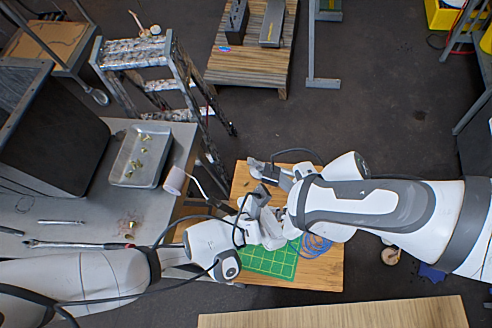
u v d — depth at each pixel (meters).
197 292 1.323
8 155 0.456
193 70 1.076
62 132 0.549
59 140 0.544
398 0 2.262
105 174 0.646
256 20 1.942
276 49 1.818
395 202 0.196
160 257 0.428
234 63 1.765
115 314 1.284
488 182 0.169
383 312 0.693
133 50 0.891
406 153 1.645
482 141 1.349
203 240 0.404
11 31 2.122
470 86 1.866
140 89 1.110
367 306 0.699
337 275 0.729
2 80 0.543
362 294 1.316
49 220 0.599
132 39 0.915
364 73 1.920
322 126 1.731
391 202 0.199
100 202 0.617
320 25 2.136
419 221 0.183
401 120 1.748
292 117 1.762
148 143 0.667
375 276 1.350
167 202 0.616
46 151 0.520
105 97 1.778
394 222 0.196
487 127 1.316
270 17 1.842
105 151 0.673
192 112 1.039
